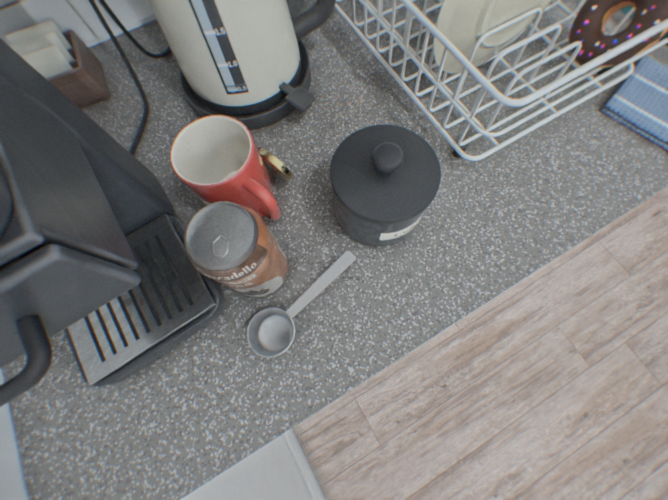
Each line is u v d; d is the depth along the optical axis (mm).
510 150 389
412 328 326
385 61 410
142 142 411
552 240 351
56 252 132
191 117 421
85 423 308
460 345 1175
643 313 1190
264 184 332
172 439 301
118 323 303
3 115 155
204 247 235
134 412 309
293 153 398
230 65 334
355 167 292
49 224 136
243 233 238
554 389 1118
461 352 1168
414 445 1078
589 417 1087
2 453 292
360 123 409
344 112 416
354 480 1052
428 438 1083
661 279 1228
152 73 449
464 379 1138
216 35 305
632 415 1085
